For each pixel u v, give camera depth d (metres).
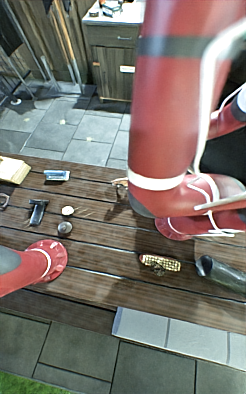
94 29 1.256
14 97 2.026
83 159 1.668
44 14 1.545
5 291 0.333
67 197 0.686
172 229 0.546
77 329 1.066
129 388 0.943
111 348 1.021
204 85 0.095
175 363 0.984
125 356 1.004
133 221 0.635
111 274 0.565
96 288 0.539
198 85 0.103
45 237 0.615
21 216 0.654
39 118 1.948
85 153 1.702
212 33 0.081
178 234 0.554
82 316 0.746
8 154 0.794
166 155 0.162
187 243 0.594
